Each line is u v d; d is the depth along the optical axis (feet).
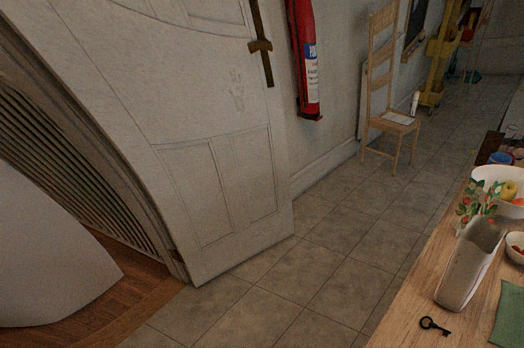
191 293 6.137
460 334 2.195
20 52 3.904
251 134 5.069
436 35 12.749
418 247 7.593
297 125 7.220
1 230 4.800
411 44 11.486
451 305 2.267
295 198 8.493
